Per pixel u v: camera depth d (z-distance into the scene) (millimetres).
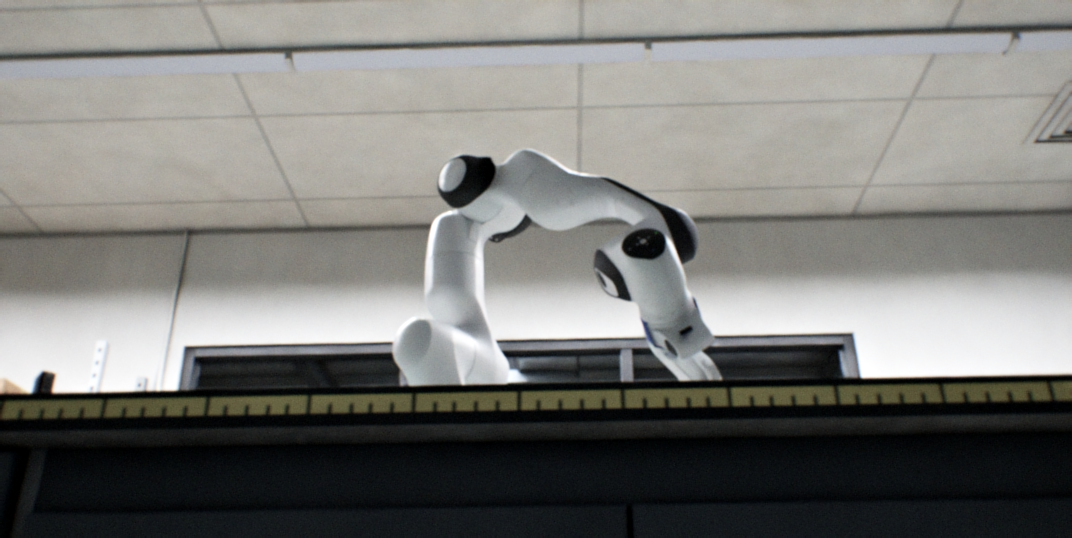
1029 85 3469
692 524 908
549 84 3446
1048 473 937
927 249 4191
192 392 938
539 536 908
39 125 3645
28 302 4226
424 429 937
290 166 3904
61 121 3623
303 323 4133
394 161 3877
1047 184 4063
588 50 3226
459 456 965
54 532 925
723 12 3122
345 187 4048
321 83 3432
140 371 4057
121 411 931
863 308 4074
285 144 3766
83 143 3751
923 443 955
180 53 3265
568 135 3725
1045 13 3136
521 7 3095
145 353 4094
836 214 4274
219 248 4317
